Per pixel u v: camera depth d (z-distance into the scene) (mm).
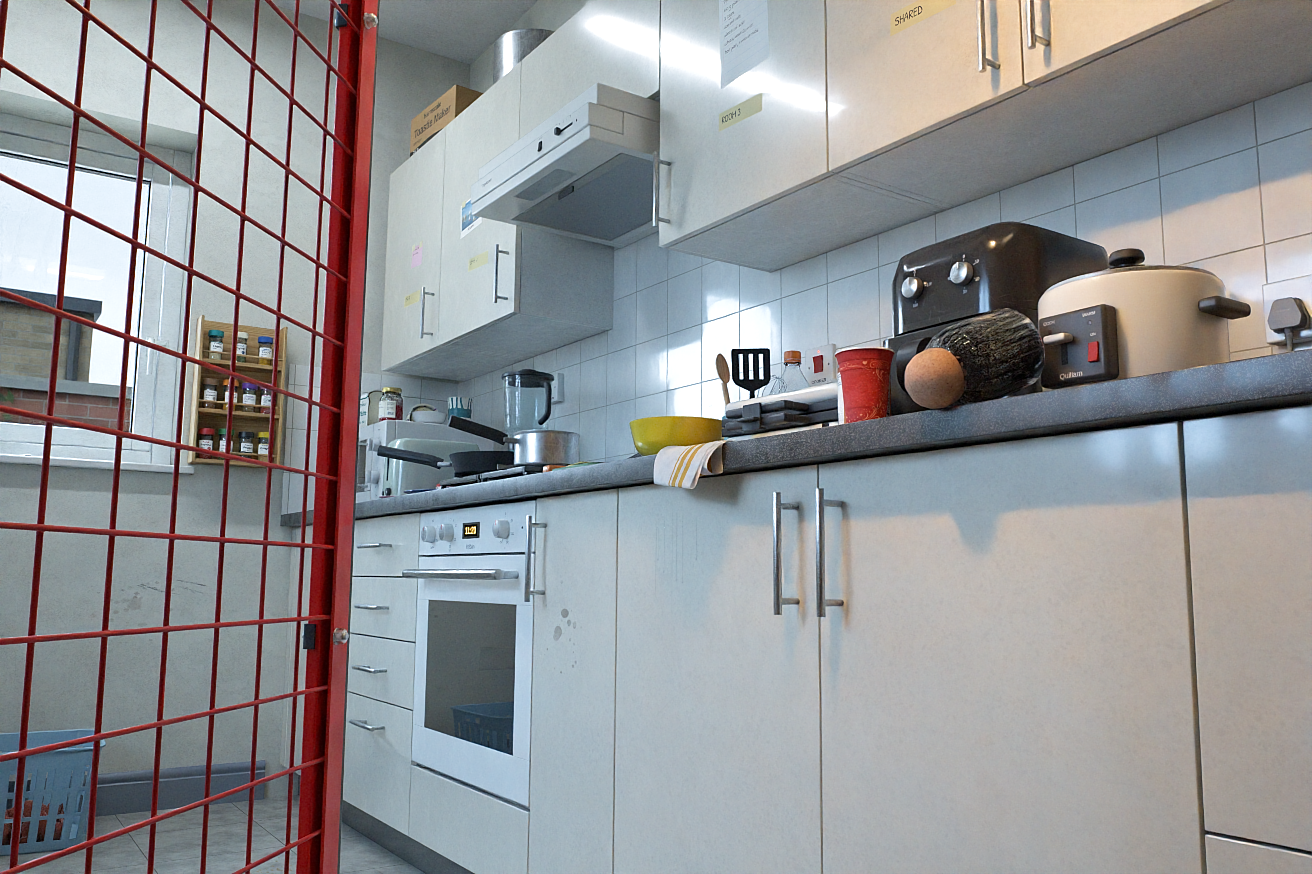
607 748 1770
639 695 1704
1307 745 876
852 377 1383
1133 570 1018
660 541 1690
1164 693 983
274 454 3419
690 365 2645
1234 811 921
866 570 1311
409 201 3530
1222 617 944
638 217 2717
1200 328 1148
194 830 2893
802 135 1878
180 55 3410
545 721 1952
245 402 3366
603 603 1817
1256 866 902
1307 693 880
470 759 2203
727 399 2283
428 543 2485
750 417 1593
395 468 2924
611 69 2468
